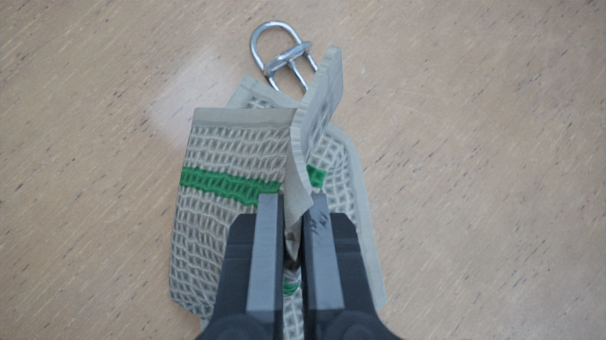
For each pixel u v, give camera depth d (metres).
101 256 0.199
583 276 0.247
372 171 0.227
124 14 0.209
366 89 0.230
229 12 0.218
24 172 0.195
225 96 0.215
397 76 0.234
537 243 0.242
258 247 0.074
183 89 0.211
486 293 0.234
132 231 0.202
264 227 0.079
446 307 0.229
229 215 0.140
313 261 0.071
